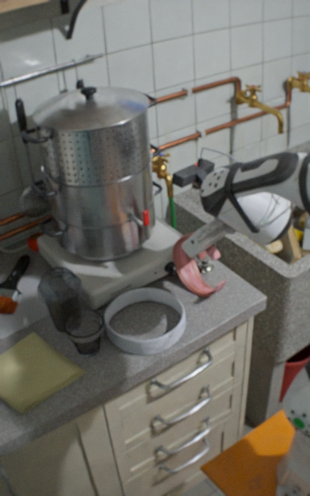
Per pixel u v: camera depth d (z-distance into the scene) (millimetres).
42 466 1194
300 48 1874
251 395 1998
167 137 1712
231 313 1278
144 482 1512
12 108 1352
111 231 1271
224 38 1650
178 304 1268
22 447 1108
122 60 1478
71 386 1125
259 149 1999
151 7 1441
